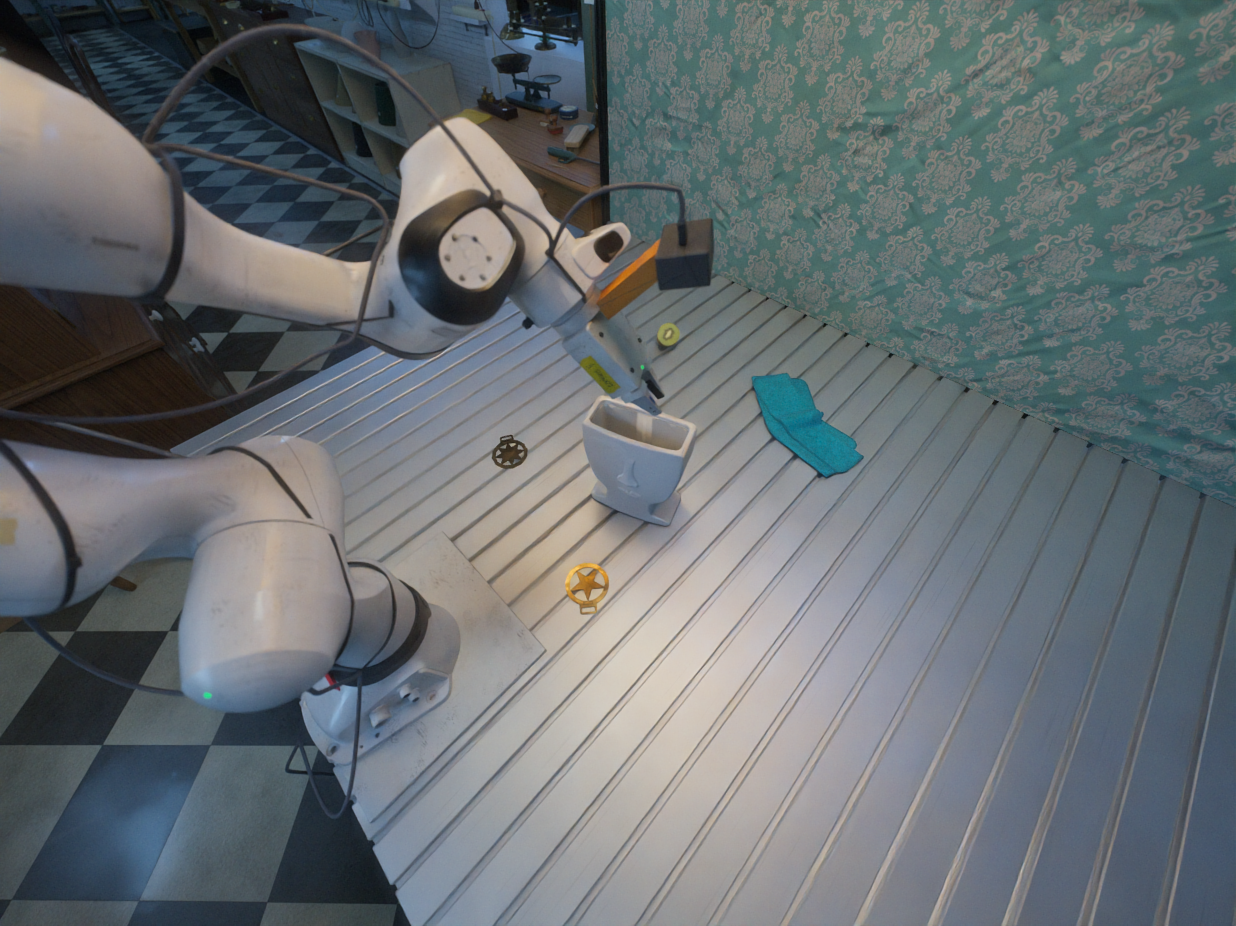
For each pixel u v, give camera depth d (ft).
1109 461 2.799
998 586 2.352
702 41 3.141
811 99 2.885
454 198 1.155
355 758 1.593
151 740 4.108
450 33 8.266
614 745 1.982
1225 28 1.792
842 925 1.632
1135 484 2.695
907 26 2.398
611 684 2.129
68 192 0.737
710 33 3.077
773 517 2.637
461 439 3.073
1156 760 1.895
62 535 0.916
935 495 2.695
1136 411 2.644
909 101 2.561
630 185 1.150
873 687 2.088
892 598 2.331
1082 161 2.241
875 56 2.554
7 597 0.902
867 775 1.923
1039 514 2.595
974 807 1.819
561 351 3.596
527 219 1.305
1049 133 2.264
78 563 0.935
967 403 3.125
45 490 0.922
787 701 2.067
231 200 10.948
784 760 1.931
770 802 1.847
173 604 4.872
